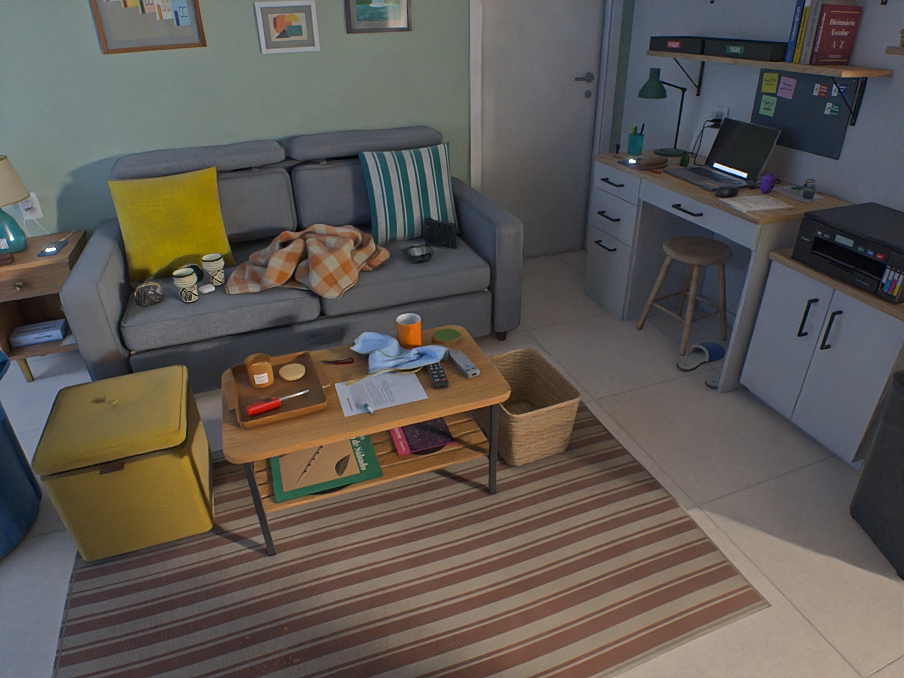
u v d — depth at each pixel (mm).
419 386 1651
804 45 1918
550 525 1714
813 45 1890
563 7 2897
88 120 2372
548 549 1636
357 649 1381
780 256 1939
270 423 1515
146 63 2351
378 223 2538
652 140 3054
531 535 1682
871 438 1793
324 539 1684
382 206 2522
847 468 1889
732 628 1406
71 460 1413
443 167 2580
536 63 2990
